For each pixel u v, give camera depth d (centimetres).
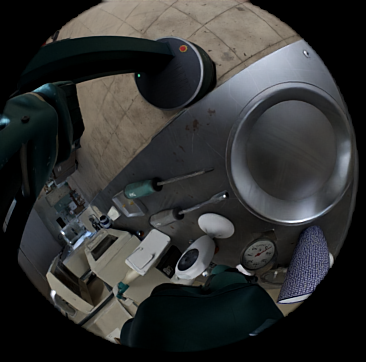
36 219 463.0
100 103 158.8
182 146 19.3
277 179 13.0
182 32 69.0
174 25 66.6
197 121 16.2
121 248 47.9
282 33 33.3
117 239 51.7
